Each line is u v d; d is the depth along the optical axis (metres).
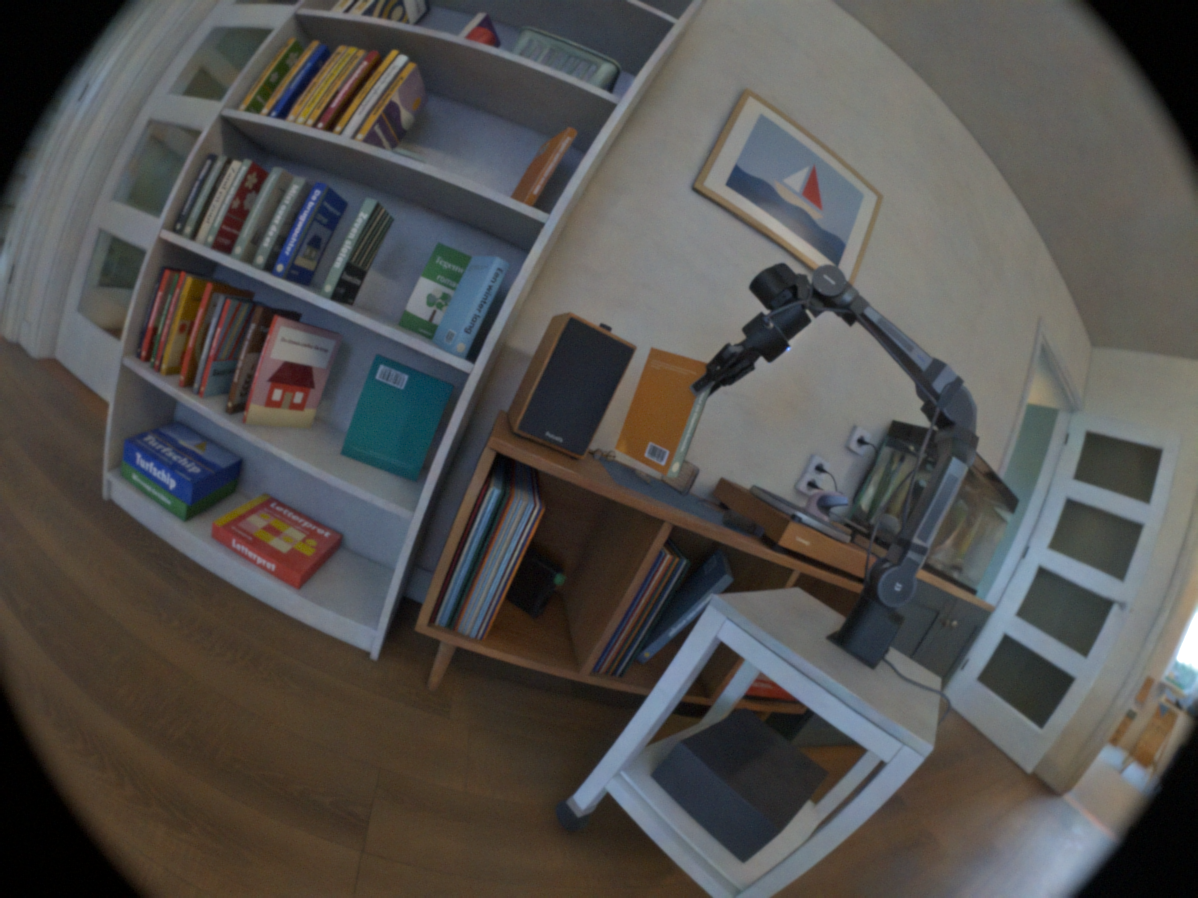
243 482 0.948
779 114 1.035
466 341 0.771
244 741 0.441
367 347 0.963
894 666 0.510
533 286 1.049
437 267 0.871
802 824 0.549
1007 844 0.601
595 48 0.858
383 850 0.410
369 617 0.849
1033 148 0.987
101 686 0.288
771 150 1.063
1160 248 0.689
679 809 0.539
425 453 0.934
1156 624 0.809
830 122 1.093
